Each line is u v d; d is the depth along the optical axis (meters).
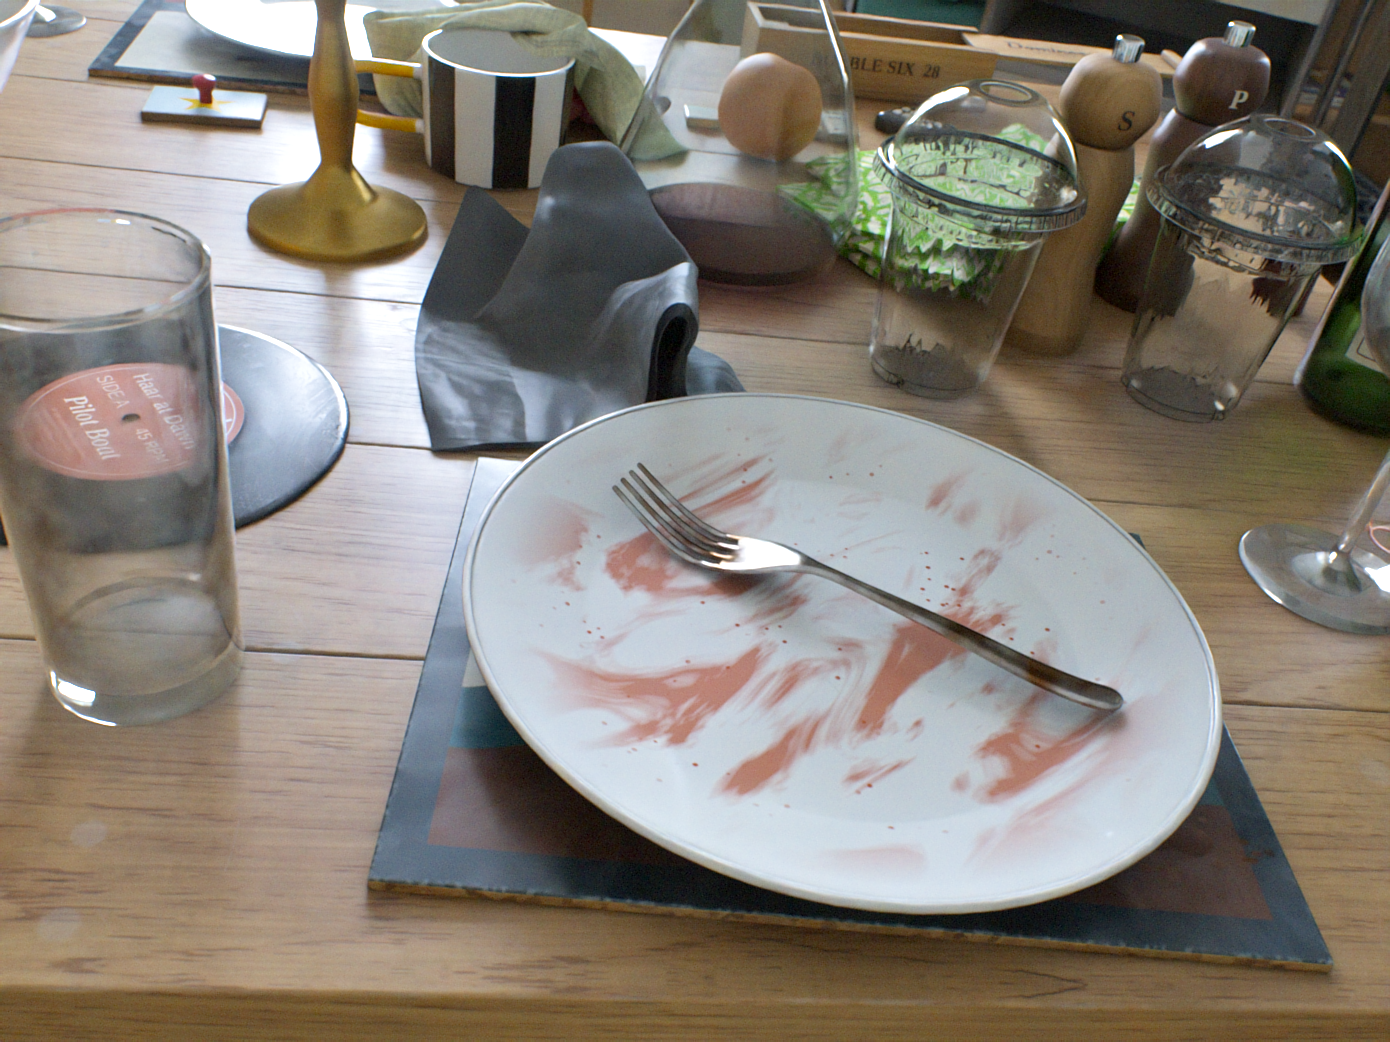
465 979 0.336
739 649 0.440
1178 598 0.471
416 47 0.794
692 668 0.429
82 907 0.337
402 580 0.460
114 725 0.388
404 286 0.640
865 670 0.441
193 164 0.721
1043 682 0.435
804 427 0.542
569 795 0.385
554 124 0.744
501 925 0.351
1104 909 0.380
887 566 0.491
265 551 0.462
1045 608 0.482
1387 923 0.398
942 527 0.516
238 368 0.554
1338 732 0.467
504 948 0.346
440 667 0.421
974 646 0.442
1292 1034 0.375
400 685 0.418
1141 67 0.606
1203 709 0.424
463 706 0.408
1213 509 0.581
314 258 0.648
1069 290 0.663
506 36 0.776
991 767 0.412
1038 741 0.424
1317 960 0.376
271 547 0.465
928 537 0.510
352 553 0.468
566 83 0.736
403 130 0.765
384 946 0.341
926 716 0.426
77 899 0.339
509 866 0.361
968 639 0.443
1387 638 0.519
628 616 0.445
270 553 0.462
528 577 0.439
